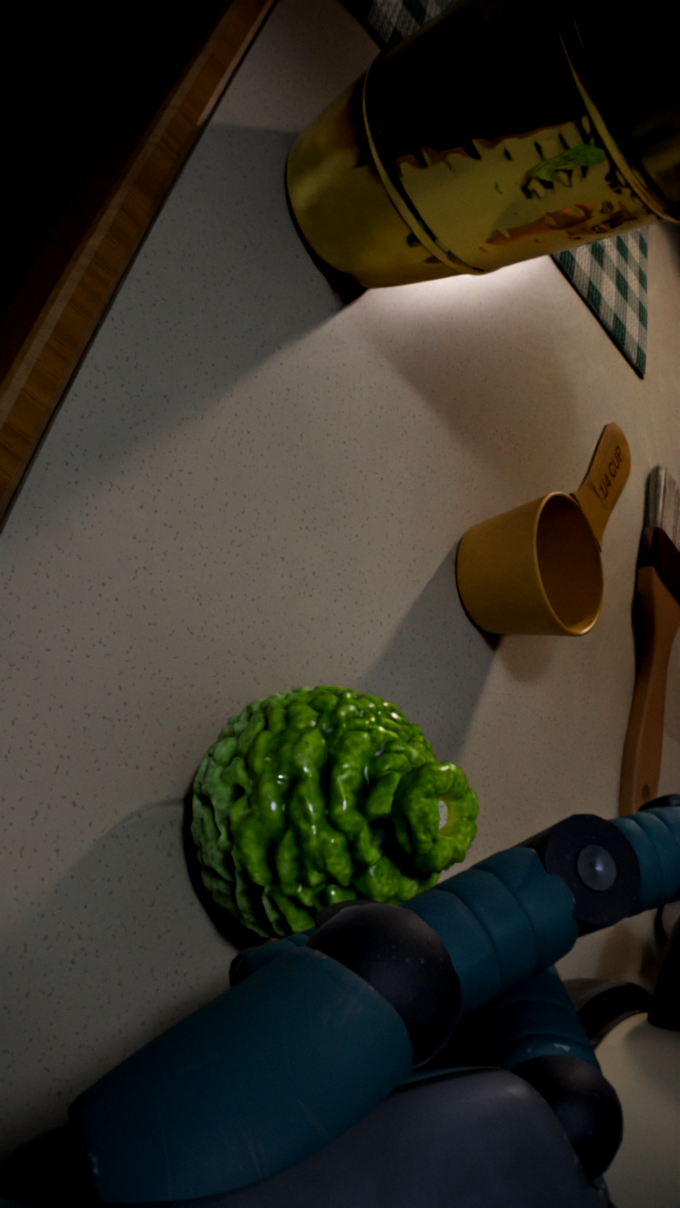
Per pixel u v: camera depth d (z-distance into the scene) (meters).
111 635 0.250
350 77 0.373
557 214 0.280
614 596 0.484
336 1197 0.091
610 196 0.268
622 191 0.265
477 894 0.128
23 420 0.237
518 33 0.249
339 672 0.316
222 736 0.254
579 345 0.498
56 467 0.244
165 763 0.257
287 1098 0.098
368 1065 0.104
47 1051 0.216
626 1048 0.342
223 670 0.278
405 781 0.227
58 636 0.237
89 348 0.258
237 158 0.313
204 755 0.253
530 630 0.366
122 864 0.242
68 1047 0.221
